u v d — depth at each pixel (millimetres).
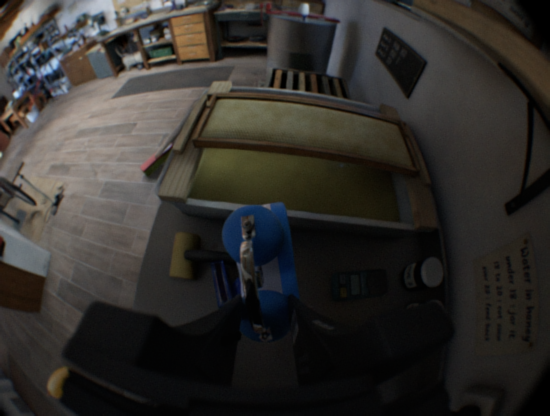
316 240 423
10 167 1785
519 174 144
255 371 303
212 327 70
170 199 330
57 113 2311
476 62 186
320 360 57
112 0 1505
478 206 256
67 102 2451
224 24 2349
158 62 2668
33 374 564
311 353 69
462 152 302
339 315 351
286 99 397
